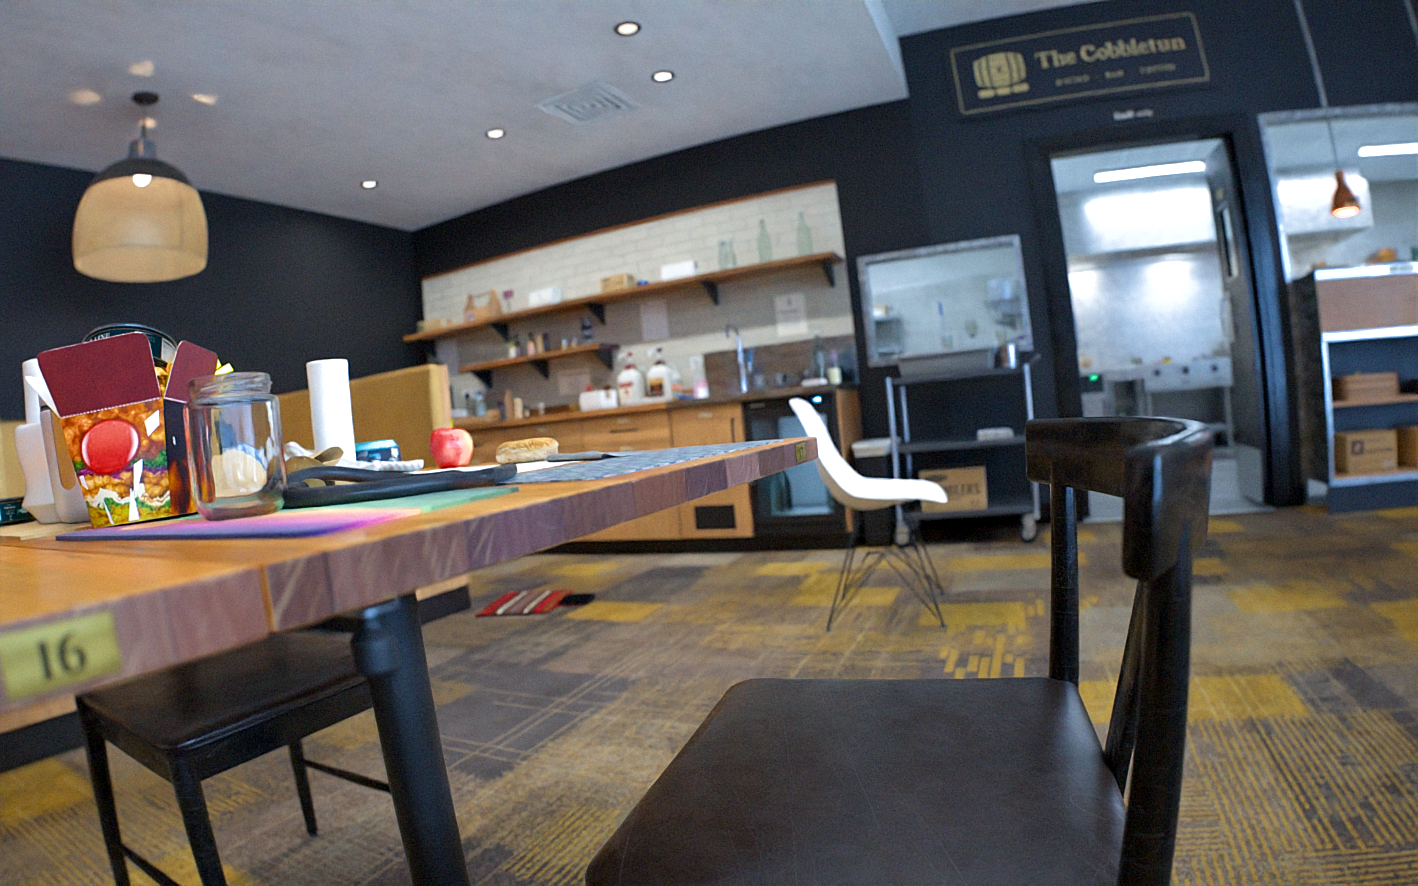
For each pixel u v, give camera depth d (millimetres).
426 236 5767
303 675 998
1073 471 706
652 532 4395
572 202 5141
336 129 3672
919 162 4104
